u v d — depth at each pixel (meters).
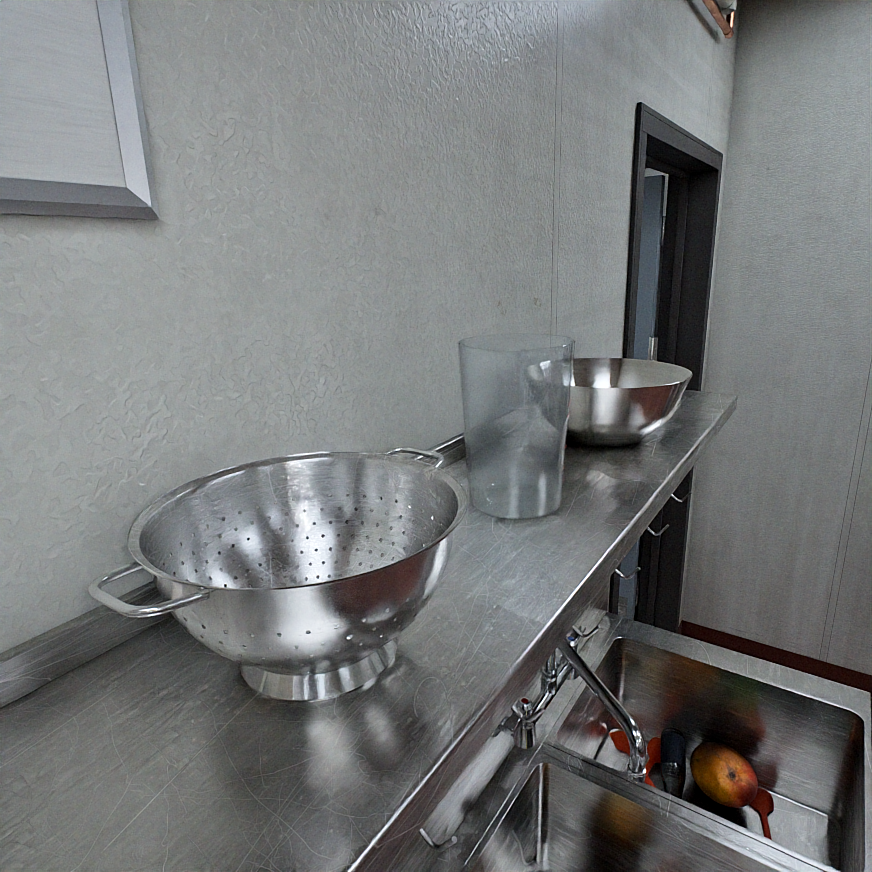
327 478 0.552
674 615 2.663
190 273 0.509
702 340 2.311
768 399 2.405
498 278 0.949
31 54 0.390
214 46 0.499
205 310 0.525
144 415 0.492
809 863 0.914
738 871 0.944
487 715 0.411
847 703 1.230
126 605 0.317
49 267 0.419
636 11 1.292
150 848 0.315
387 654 0.452
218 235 0.526
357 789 0.346
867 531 2.324
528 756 1.127
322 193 0.620
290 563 0.530
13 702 0.426
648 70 1.407
